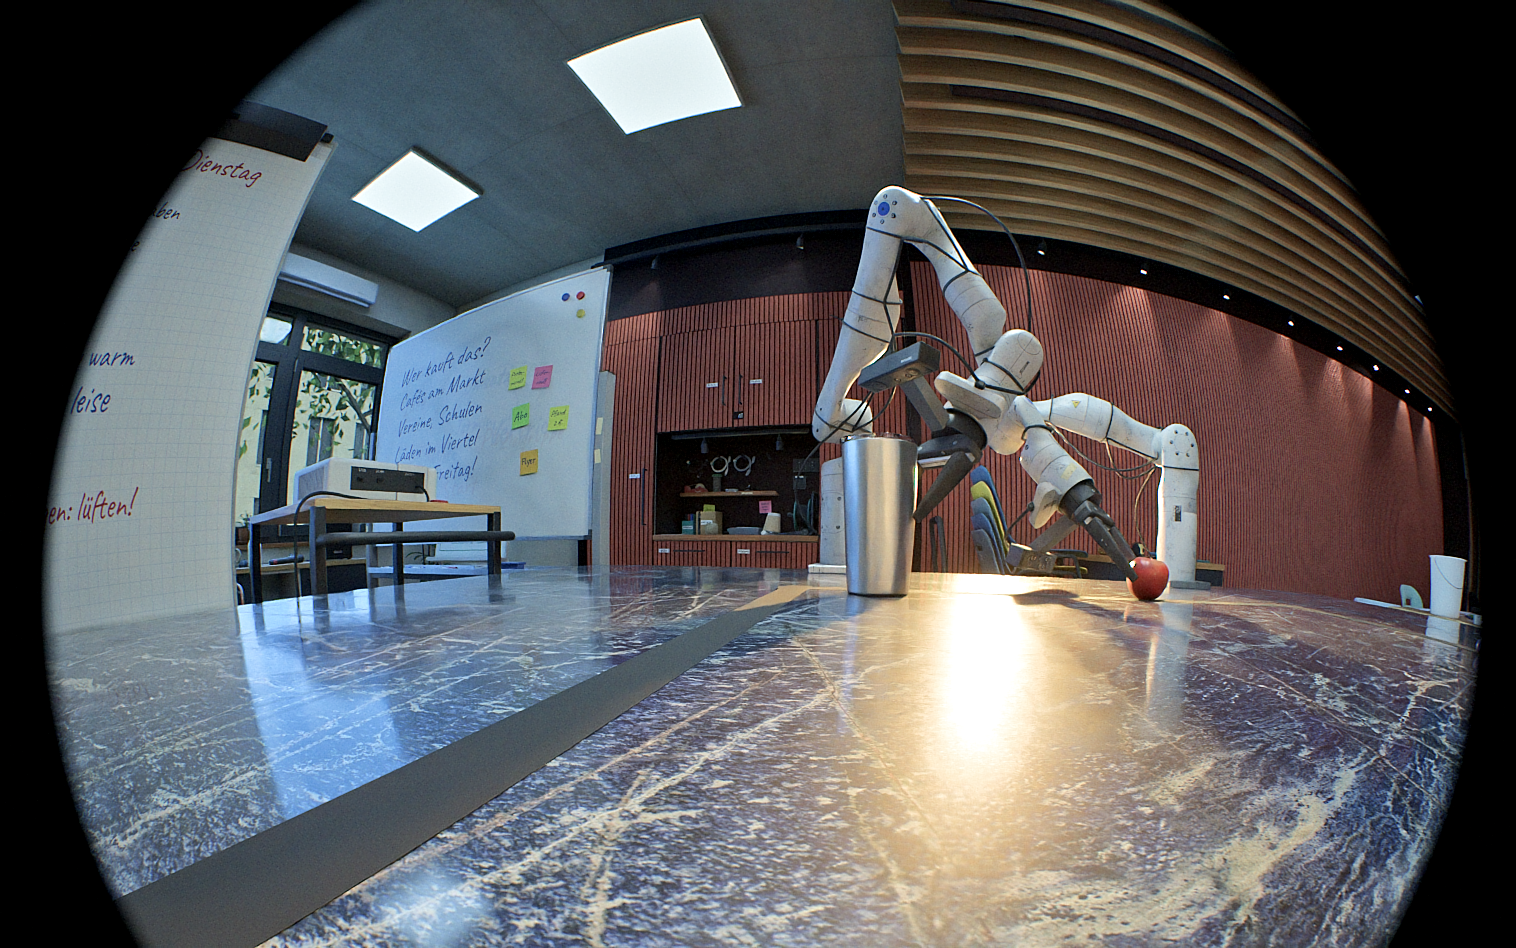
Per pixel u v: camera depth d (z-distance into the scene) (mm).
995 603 460
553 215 2211
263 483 1895
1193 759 95
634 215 2350
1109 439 809
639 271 2607
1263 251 1109
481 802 88
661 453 2776
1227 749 95
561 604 414
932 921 60
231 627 219
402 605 378
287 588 1923
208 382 368
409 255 2196
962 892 66
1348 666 136
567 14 720
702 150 1781
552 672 196
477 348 1401
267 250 382
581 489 1341
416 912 51
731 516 3104
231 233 283
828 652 248
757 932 60
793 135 1665
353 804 74
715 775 112
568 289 1296
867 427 878
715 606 419
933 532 2262
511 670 195
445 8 443
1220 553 1939
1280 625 286
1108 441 828
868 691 181
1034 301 2081
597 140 1599
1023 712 150
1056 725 135
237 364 418
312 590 555
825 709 161
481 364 1400
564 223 2322
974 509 2098
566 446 1341
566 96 1229
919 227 595
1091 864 66
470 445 1434
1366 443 1368
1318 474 1613
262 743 85
